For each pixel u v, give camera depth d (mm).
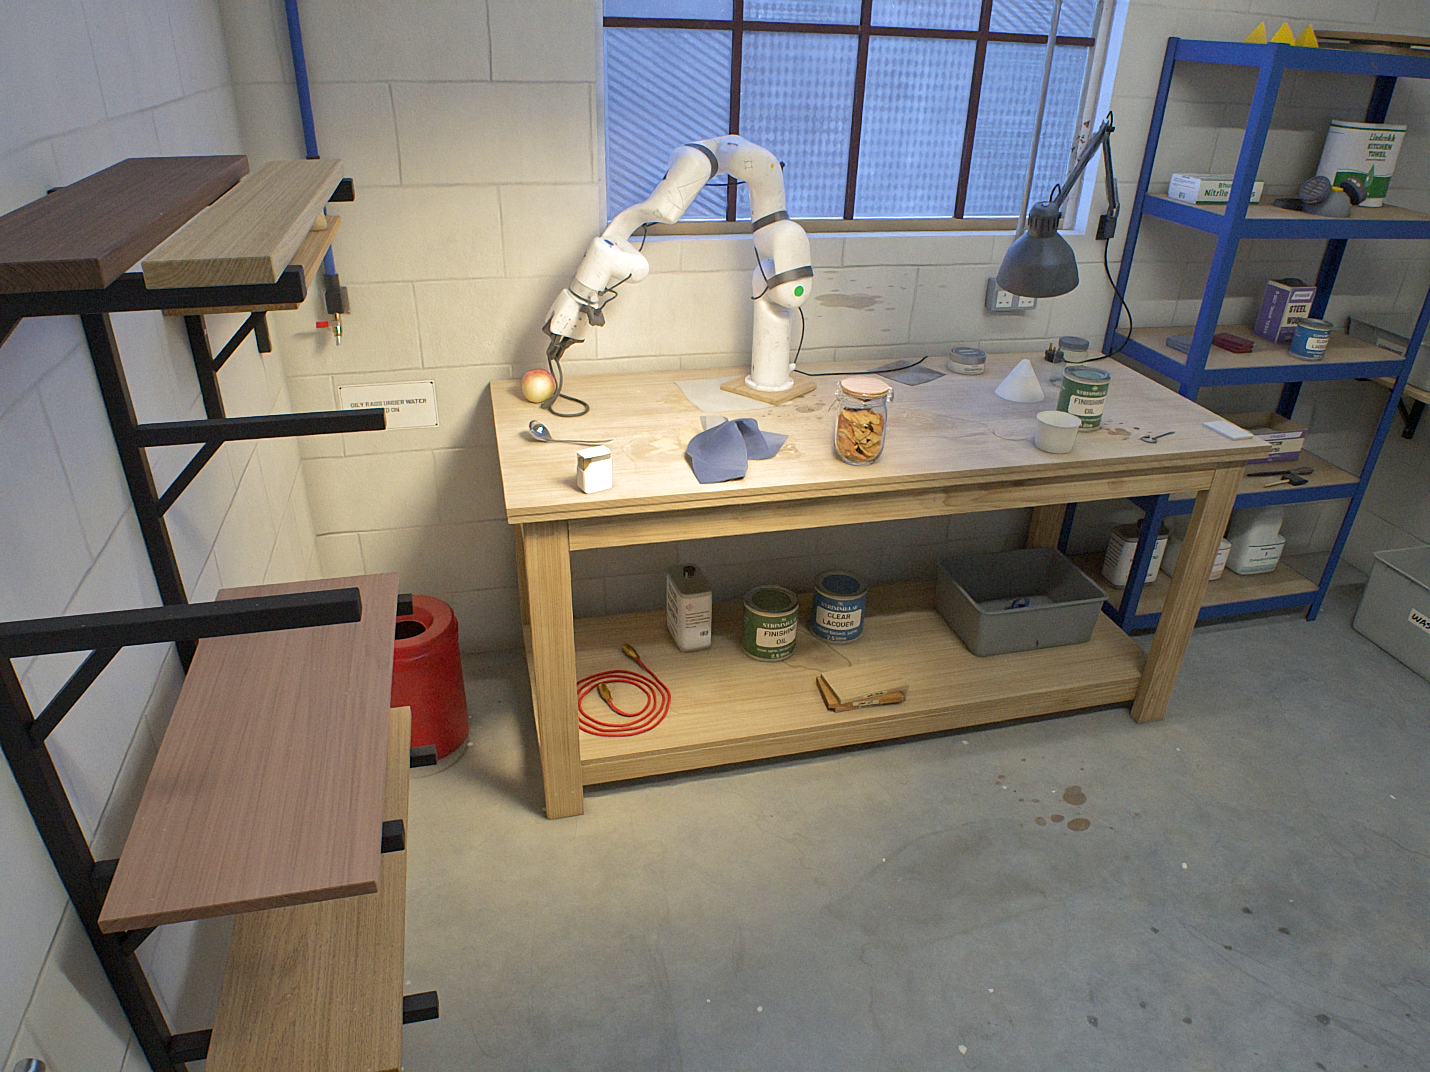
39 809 890
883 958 1961
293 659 1252
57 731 966
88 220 780
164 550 1286
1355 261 2979
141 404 1311
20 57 1003
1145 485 2238
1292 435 2978
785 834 2260
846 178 2549
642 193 2438
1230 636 3058
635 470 1994
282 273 720
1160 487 2253
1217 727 2649
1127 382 2603
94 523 1114
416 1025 1793
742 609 2863
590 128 2242
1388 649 2985
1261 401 3160
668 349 2557
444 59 2095
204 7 1818
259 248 701
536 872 2135
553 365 2499
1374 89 2698
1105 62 2524
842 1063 1754
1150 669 2577
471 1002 1842
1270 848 2249
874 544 3042
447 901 2055
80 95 1168
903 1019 1838
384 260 2269
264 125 2067
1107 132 2315
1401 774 2487
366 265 2264
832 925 2032
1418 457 3199
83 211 816
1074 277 2118
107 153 1250
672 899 2081
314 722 1143
